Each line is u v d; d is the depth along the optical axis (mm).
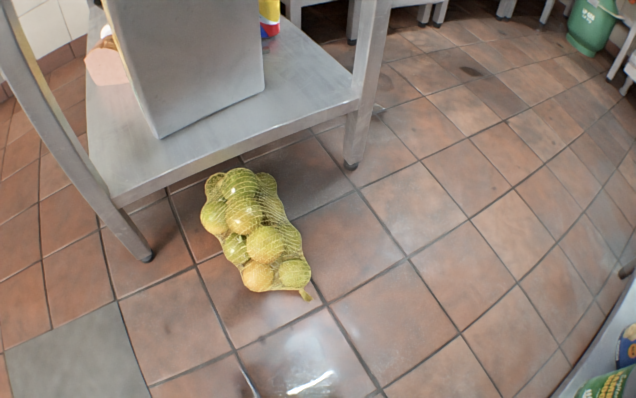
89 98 668
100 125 614
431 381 584
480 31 1373
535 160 913
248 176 701
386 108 1001
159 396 551
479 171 875
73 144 397
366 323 654
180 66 496
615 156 963
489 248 747
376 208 802
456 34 1319
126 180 536
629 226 783
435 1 1158
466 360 604
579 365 460
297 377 592
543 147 948
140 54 434
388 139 926
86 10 1073
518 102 1072
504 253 740
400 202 813
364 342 632
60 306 631
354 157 811
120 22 374
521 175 876
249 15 500
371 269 719
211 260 720
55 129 358
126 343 605
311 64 716
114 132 601
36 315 609
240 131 598
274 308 668
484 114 1013
